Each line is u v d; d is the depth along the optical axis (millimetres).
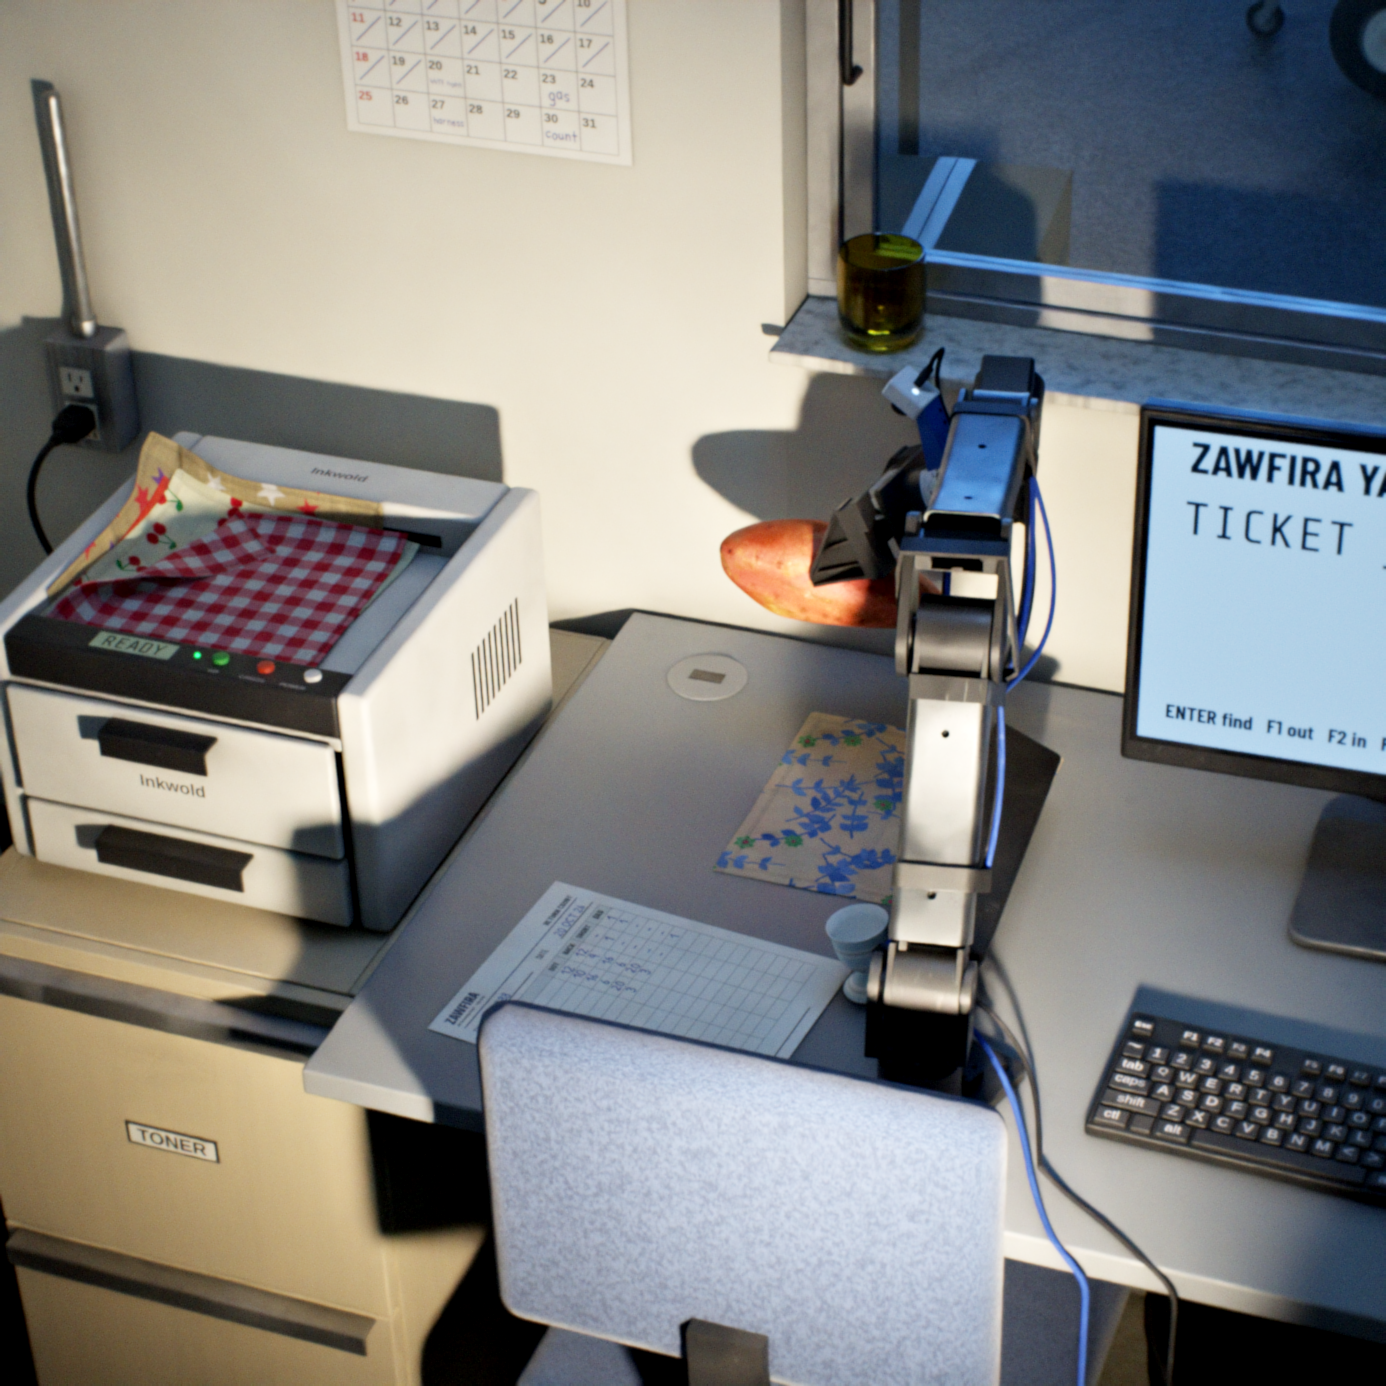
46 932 2704
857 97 2754
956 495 2385
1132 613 2554
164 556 2823
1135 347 2766
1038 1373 2549
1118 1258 2277
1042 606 2881
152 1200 2823
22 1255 2891
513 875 2687
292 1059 2618
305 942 2678
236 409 3096
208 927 2700
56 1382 3021
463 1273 2940
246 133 2917
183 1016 2639
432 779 2700
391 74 2824
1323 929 2570
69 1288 2935
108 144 2981
